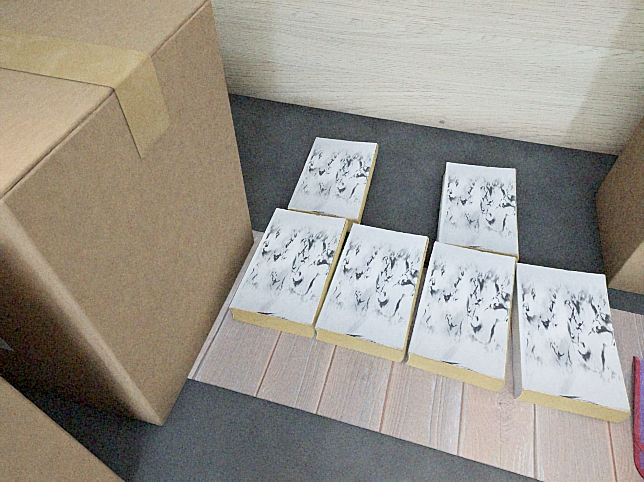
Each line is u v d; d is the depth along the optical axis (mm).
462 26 714
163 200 406
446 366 517
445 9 703
